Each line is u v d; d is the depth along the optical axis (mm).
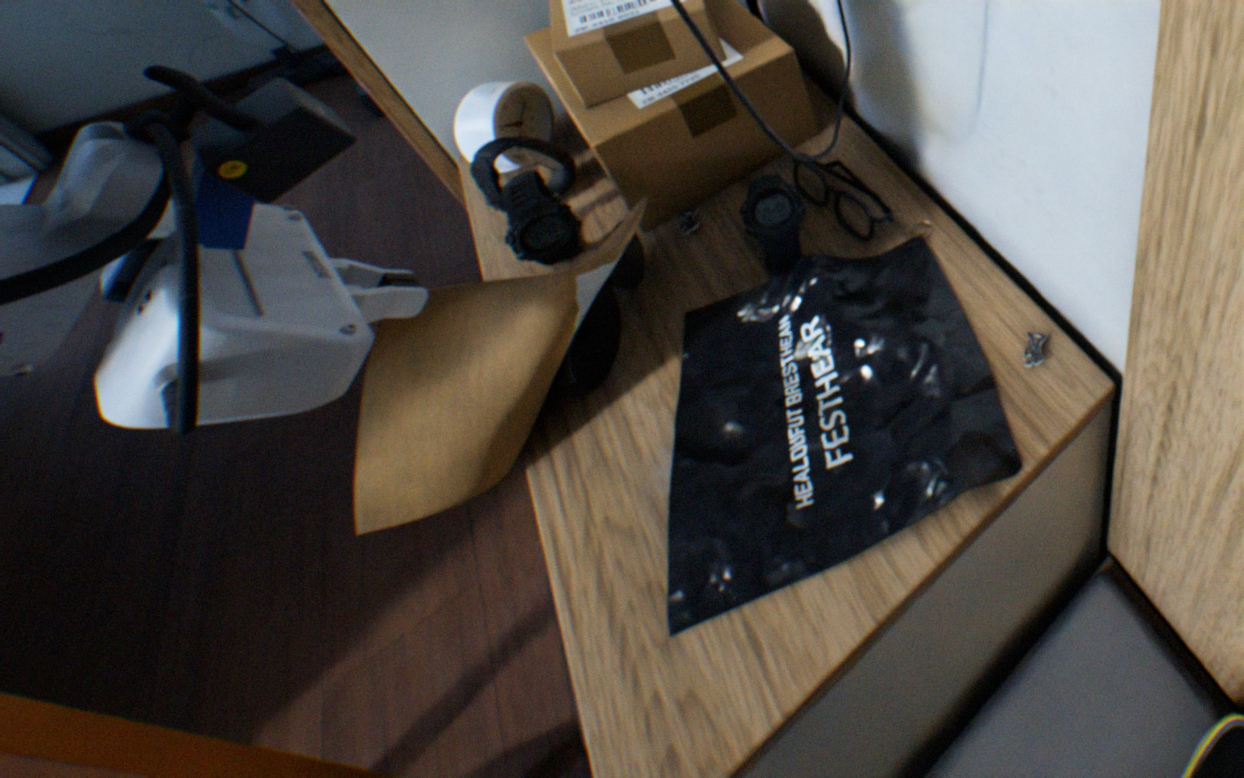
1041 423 472
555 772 885
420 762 898
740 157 662
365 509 409
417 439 418
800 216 566
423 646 996
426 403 422
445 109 709
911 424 462
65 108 1939
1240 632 494
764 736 350
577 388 505
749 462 454
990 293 558
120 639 1017
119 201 296
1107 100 365
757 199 567
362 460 409
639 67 597
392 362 422
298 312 336
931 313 533
